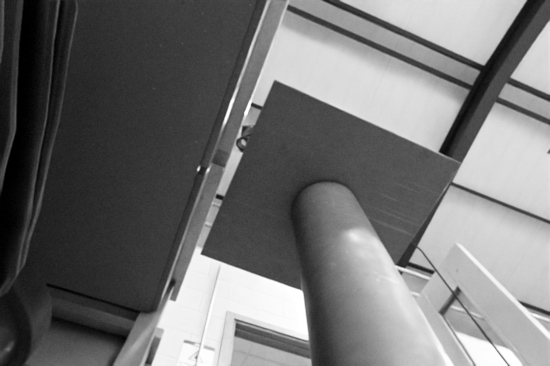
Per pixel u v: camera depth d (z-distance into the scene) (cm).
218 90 59.4
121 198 66.2
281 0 65.0
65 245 69.7
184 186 65.4
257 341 244.3
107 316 81.1
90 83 58.9
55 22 22.7
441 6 498.3
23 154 24.8
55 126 27.3
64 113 60.6
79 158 63.5
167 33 56.2
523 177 584.9
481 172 579.8
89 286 73.1
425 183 76.8
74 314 79.1
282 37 513.9
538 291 644.3
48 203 66.5
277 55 520.3
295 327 256.2
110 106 60.2
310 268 51.6
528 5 476.1
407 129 556.4
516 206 598.2
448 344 191.7
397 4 499.0
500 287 175.7
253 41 58.5
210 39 56.6
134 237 69.1
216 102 60.1
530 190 591.4
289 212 79.1
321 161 75.0
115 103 60.1
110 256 70.6
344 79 532.8
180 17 55.4
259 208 78.8
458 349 183.8
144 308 75.1
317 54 521.9
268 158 74.7
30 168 25.5
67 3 23.9
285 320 259.0
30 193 26.4
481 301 181.7
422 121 554.0
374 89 538.3
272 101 70.6
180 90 59.3
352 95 539.5
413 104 546.4
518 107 533.2
